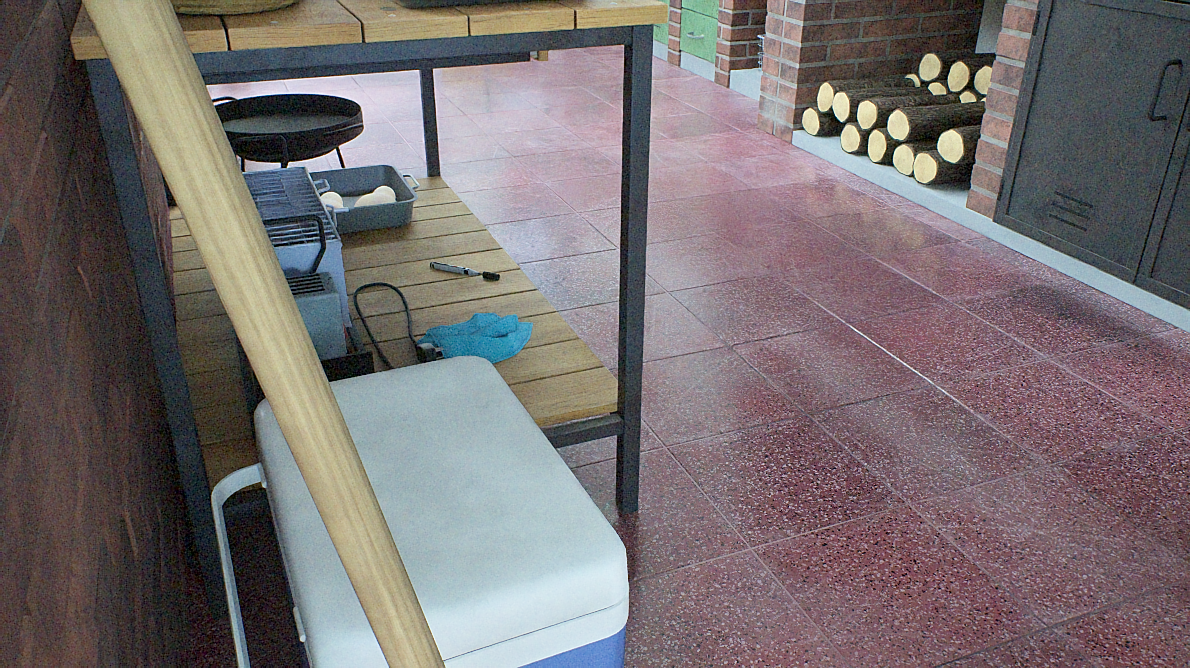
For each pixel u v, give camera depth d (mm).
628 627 1360
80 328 876
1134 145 2222
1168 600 1419
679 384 1965
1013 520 1581
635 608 1393
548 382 1571
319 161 3292
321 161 3292
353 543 478
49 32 1046
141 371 1321
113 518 869
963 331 2186
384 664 816
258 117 2926
